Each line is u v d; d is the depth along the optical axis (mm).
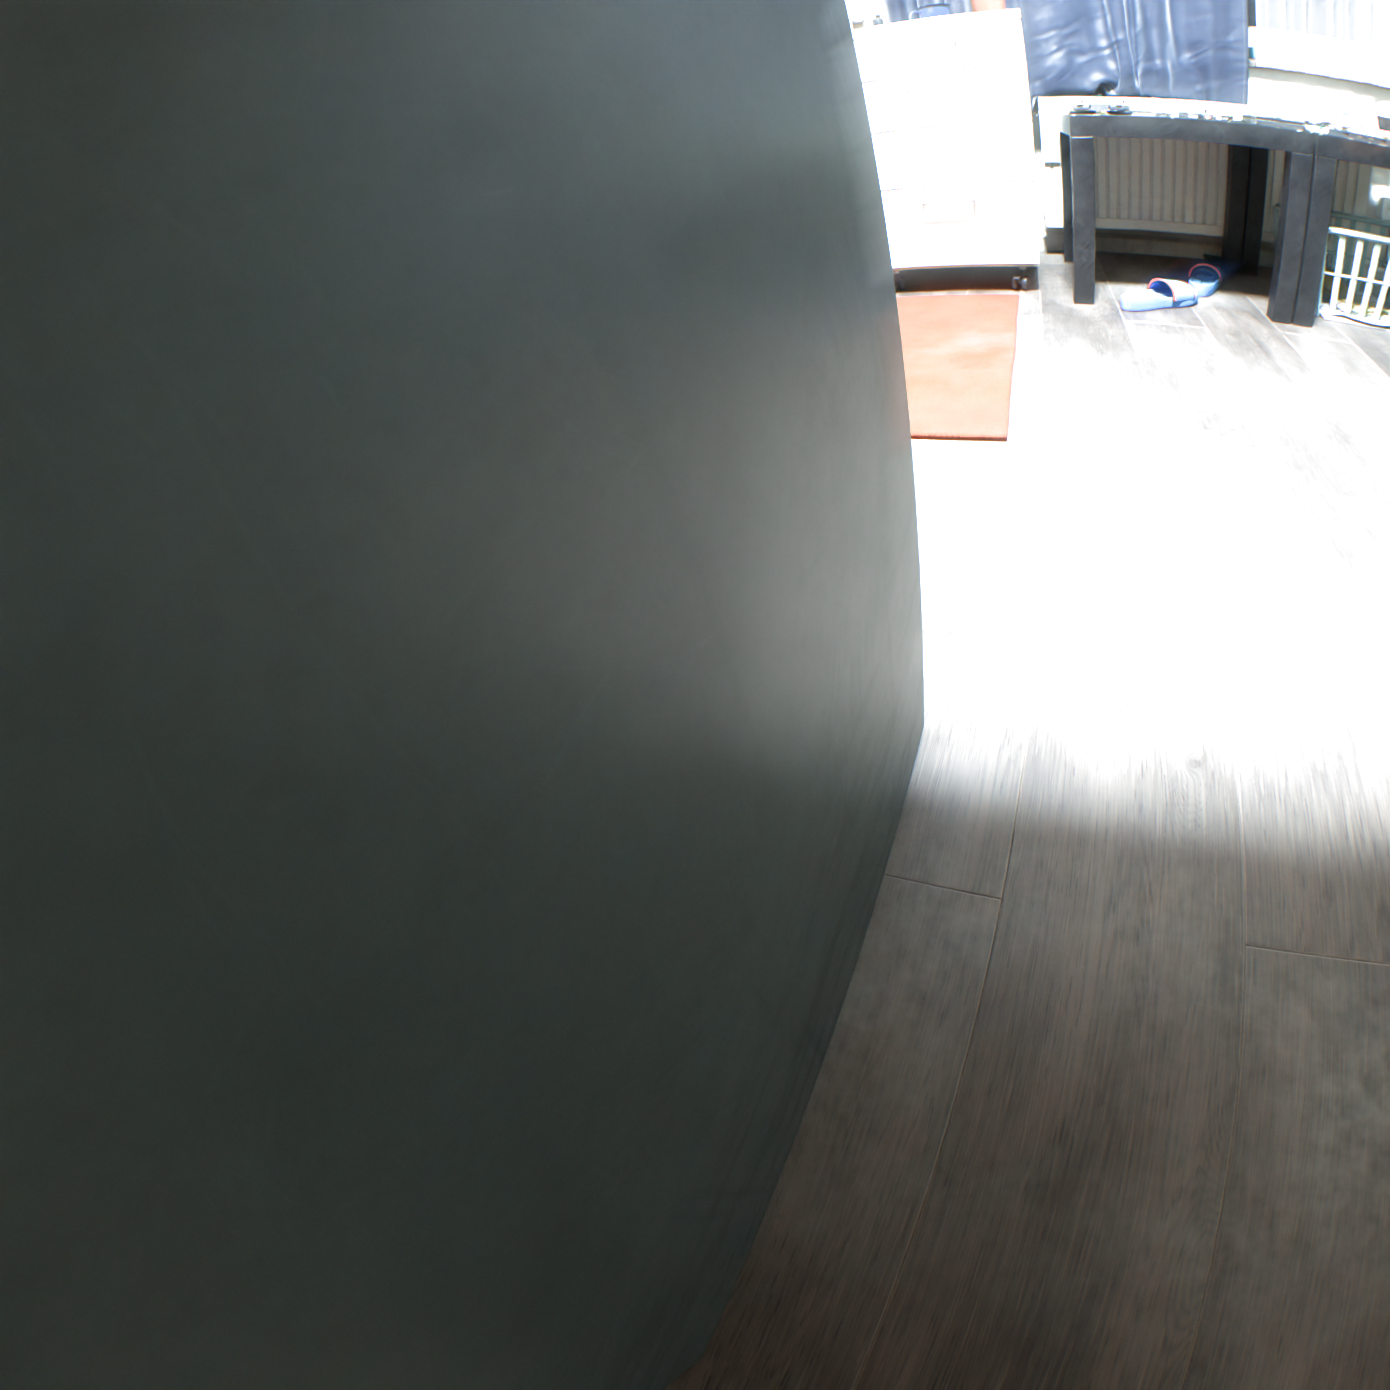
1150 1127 296
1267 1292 200
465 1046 93
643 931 144
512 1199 106
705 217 122
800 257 172
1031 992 380
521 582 95
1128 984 361
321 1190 66
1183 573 590
